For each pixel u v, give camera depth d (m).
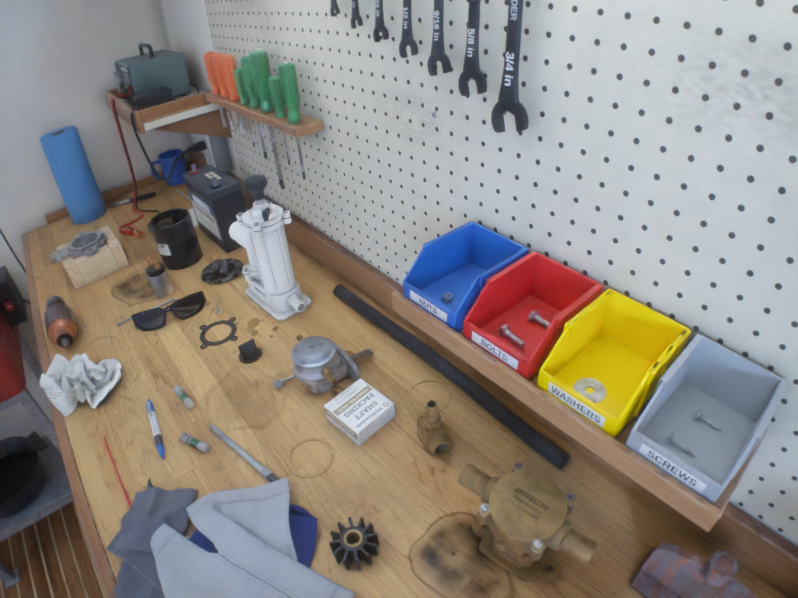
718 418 0.404
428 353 0.780
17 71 1.078
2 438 1.453
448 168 0.595
